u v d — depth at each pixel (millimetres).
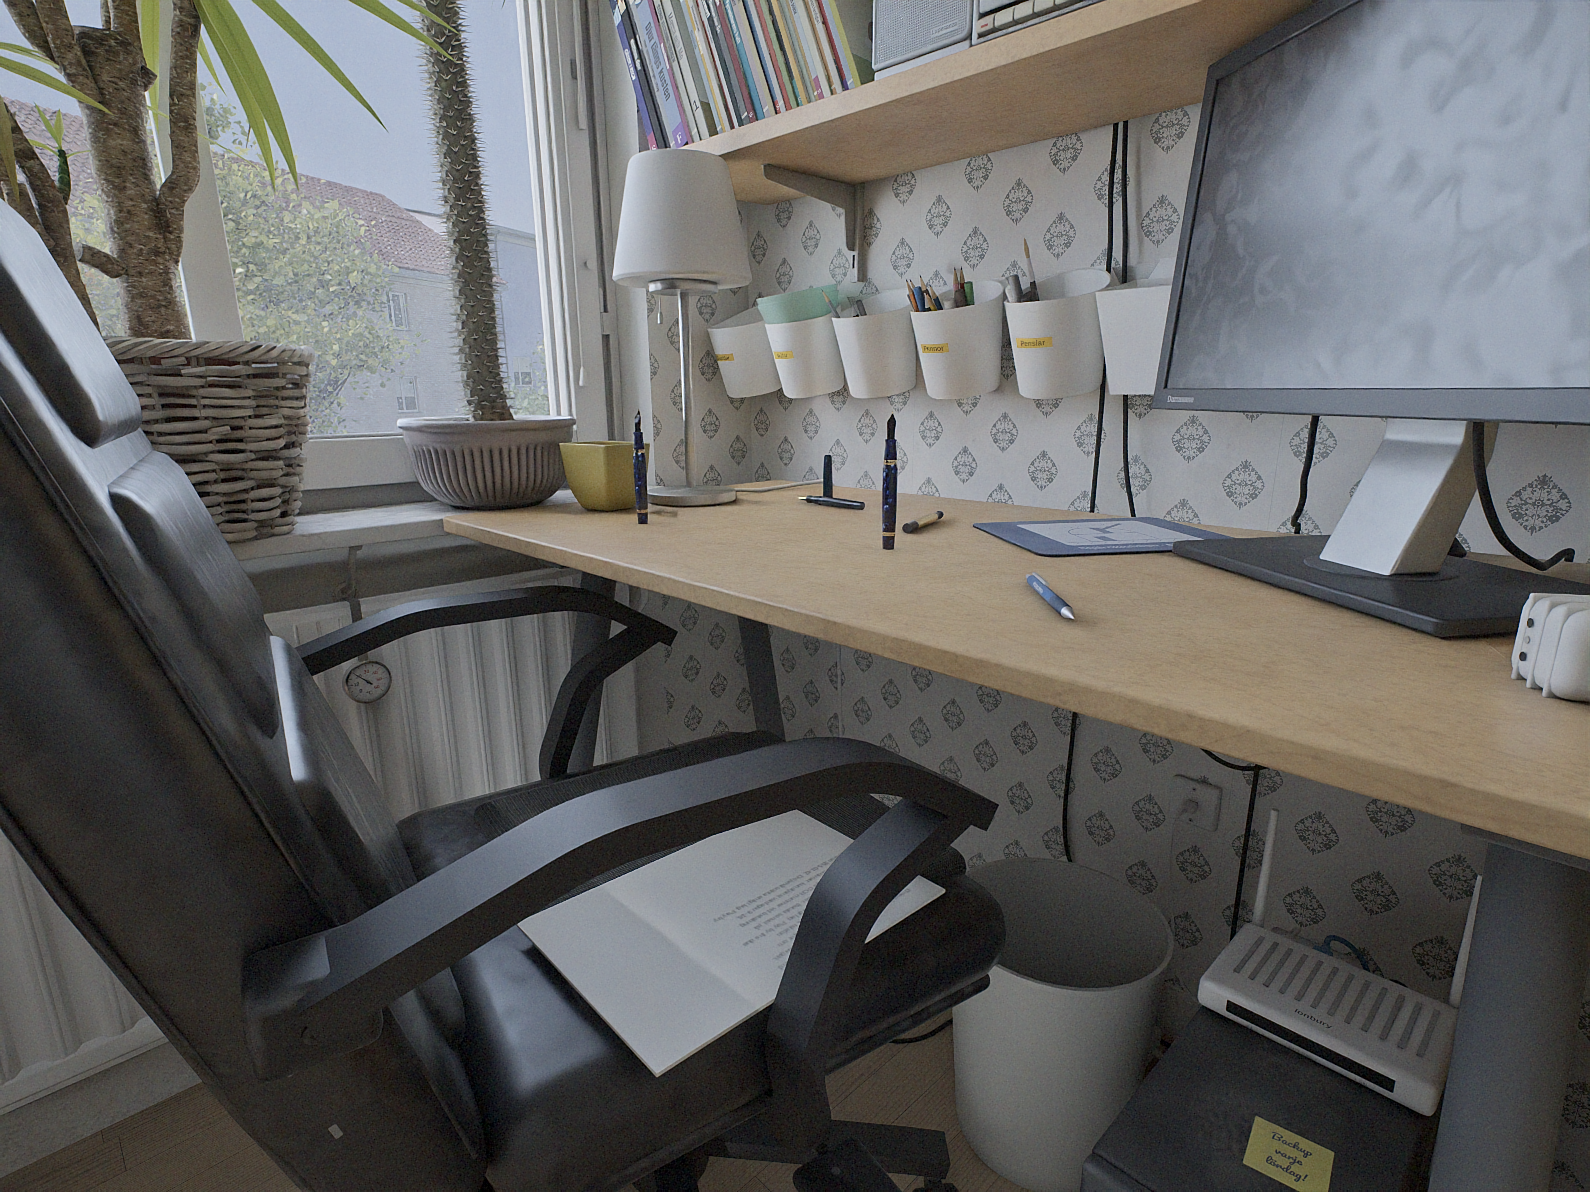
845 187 1274
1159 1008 1180
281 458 942
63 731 365
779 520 1031
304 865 432
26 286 412
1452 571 654
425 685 1148
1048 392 1031
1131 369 965
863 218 1303
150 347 805
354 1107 451
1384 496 667
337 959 402
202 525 598
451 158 1088
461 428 1070
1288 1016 693
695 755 1001
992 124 995
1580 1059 858
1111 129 1016
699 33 1118
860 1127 913
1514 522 816
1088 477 1117
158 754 384
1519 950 451
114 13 841
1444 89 567
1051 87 875
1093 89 882
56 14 784
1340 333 646
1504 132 526
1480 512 833
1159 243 1000
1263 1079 670
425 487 1143
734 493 1201
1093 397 1092
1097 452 1085
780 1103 612
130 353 801
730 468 1564
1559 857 400
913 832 595
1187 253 829
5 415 356
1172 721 430
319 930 434
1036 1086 902
